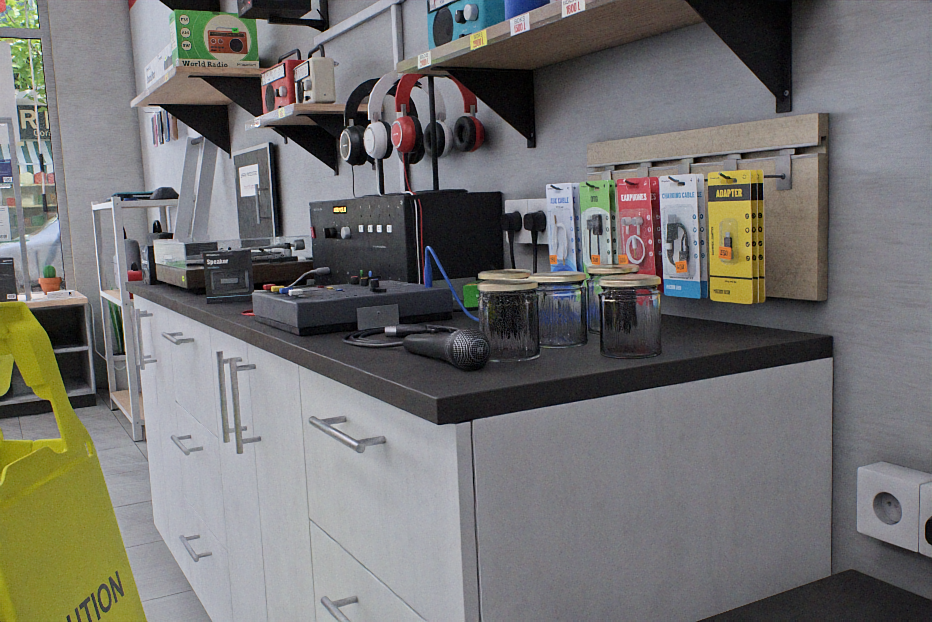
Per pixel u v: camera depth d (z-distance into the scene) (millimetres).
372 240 1877
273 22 2517
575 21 1243
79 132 5394
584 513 976
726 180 1134
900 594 1072
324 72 2221
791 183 1153
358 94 2011
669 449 1026
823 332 1157
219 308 1809
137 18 5241
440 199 1760
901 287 1052
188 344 2044
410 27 2117
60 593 867
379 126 1867
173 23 2866
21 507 837
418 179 2160
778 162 1165
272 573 1580
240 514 1754
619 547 1004
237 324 1544
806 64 1139
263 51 3151
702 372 1040
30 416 4860
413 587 1025
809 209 1132
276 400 1448
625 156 1439
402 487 1024
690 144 1307
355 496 1165
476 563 917
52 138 5390
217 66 2909
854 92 1082
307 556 1382
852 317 1116
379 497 1090
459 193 1779
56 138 5400
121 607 969
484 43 1361
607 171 1479
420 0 2058
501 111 1668
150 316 2441
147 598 2462
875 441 1104
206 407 1937
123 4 5447
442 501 934
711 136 1269
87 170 5434
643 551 1021
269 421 1498
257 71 2875
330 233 2055
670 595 1047
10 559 805
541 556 953
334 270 2096
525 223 1632
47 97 5358
